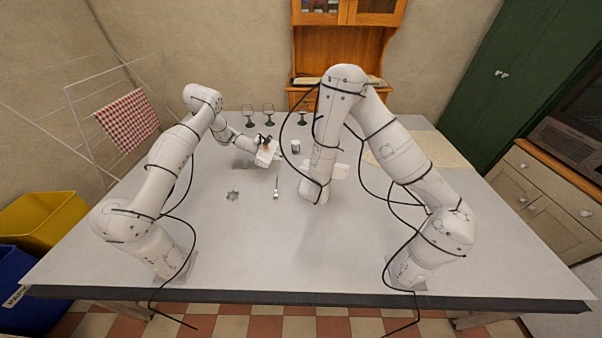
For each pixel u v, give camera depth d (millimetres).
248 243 736
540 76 1204
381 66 1693
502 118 1430
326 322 1132
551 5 1149
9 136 1133
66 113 1404
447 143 1241
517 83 1333
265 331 1100
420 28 1616
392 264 658
